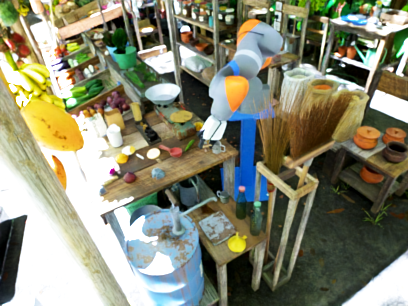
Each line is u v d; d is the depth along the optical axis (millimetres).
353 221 2131
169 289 1229
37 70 965
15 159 515
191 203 2015
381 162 1994
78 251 724
